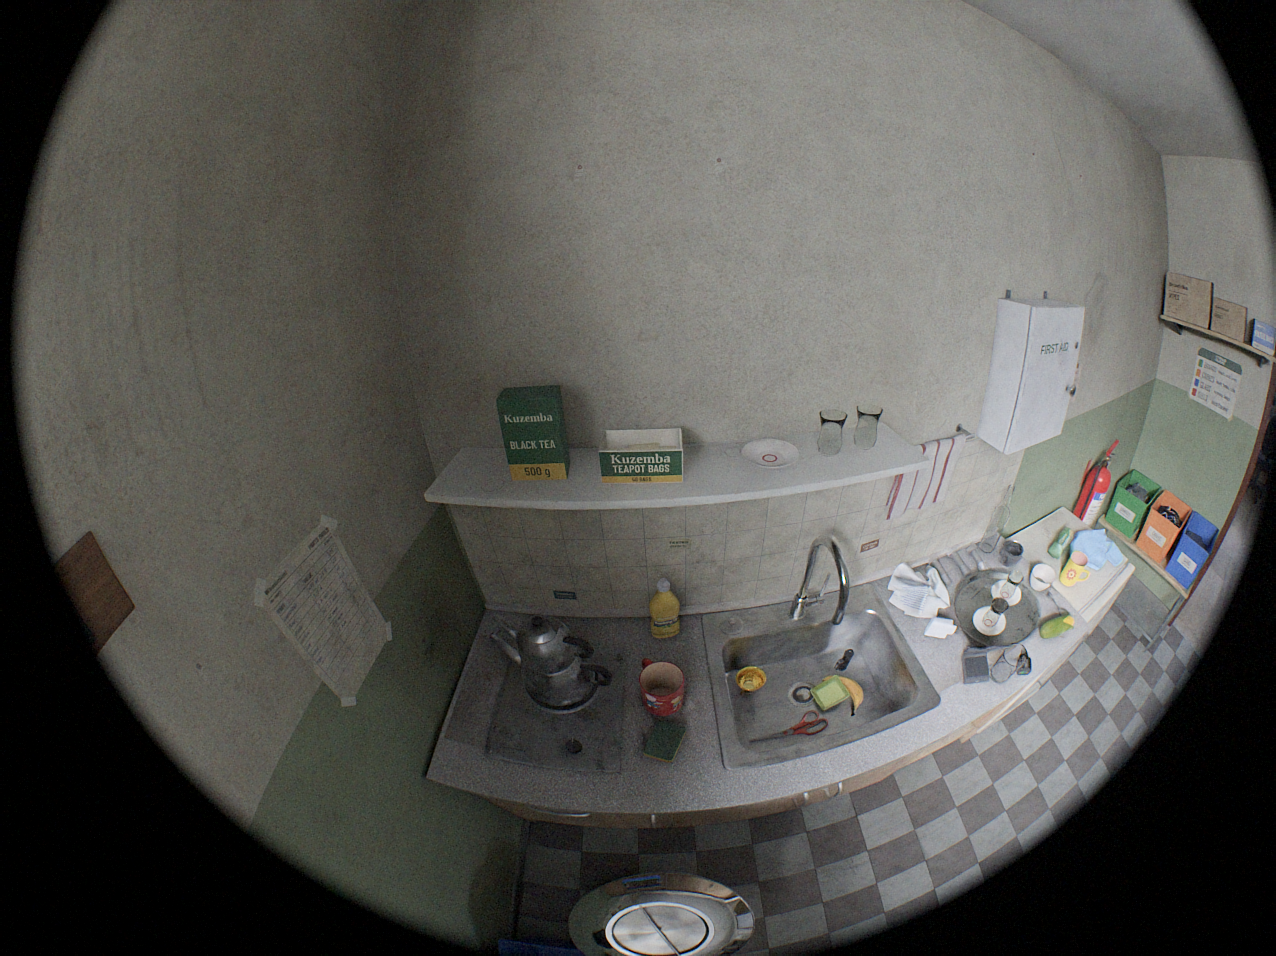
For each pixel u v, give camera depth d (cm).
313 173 44.8
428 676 56.9
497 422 80.9
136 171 11.3
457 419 80.7
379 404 65.5
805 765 41.9
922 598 74.7
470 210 70.8
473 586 91.5
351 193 55.9
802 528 88.3
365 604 47.3
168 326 19.9
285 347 41.4
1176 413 66.9
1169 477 63.6
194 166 20.7
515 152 68.5
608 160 69.5
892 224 72.6
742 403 80.8
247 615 22.0
